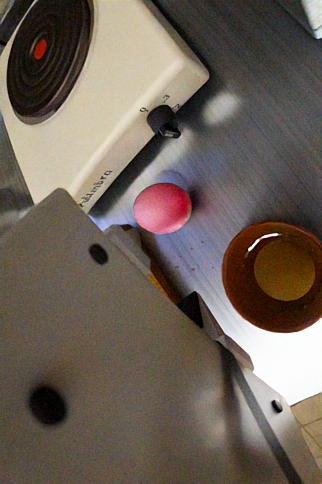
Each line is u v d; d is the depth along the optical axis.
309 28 0.222
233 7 0.269
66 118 0.259
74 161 0.256
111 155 0.258
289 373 0.269
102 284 0.069
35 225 0.057
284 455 0.071
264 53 0.262
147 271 0.103
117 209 0.319
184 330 0.094
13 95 0.275
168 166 0.296
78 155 0.254
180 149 0.291
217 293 0.287
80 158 0.253
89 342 0.050
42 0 0.259
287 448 0.091
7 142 0.391
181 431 0.054
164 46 0.222
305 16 0.200
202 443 0.057
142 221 0.238
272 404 0.112
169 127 0.247
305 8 0.187
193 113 0.285
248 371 0.119
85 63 0.245
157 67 0.224
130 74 0.233
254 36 0.264
